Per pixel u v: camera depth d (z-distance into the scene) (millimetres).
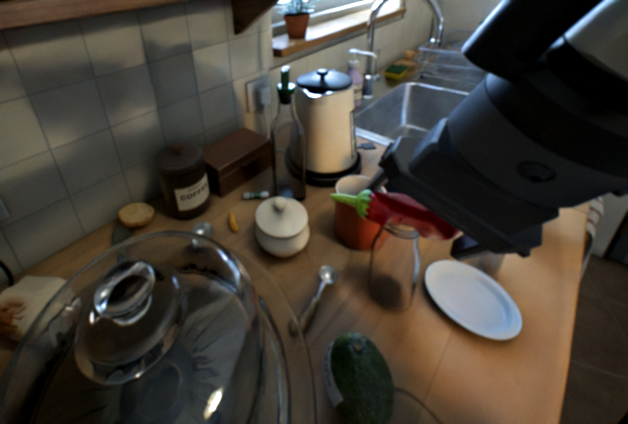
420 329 383
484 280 421
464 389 331
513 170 186
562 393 324
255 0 603
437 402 323
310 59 914
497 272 427
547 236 490
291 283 450
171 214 589
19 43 432
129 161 594
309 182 642
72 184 531
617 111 148
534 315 390
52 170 503
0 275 492
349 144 625
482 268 448
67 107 495
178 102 637
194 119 676
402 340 374
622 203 1263
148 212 596
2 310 395
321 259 482
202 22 627
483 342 367
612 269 1316
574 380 1002
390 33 1245
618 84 147
